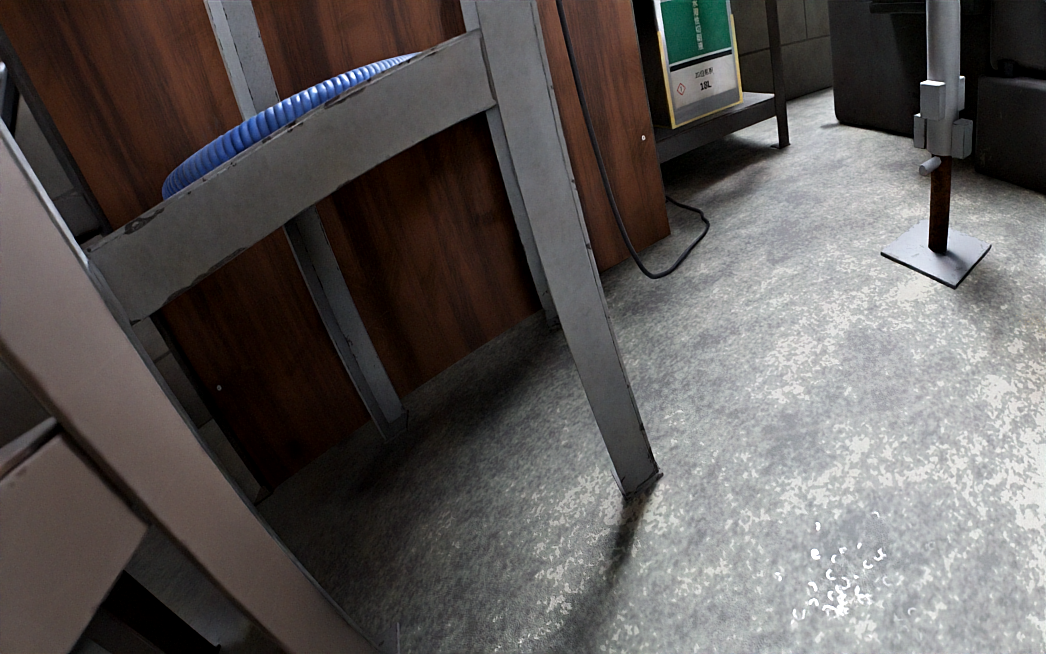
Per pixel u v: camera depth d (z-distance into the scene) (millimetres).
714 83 1085
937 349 498
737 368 531
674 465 430
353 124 180
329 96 187
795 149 1191
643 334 617
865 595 302
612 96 709
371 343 484
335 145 175
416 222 540
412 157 511
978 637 257
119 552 50
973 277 597
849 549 335
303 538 361
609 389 356
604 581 338
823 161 1078
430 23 474
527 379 574
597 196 745
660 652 288
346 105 174
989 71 880
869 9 987
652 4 911
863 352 517
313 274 398
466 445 483
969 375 456
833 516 361
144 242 101
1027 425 387
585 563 352
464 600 321
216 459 144
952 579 296
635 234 819
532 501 409
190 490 82
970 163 951
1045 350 458
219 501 95
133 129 213
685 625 304
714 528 369
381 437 509
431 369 608
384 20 426
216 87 280
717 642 291
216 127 291
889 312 568
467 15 468
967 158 979
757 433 448
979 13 805
